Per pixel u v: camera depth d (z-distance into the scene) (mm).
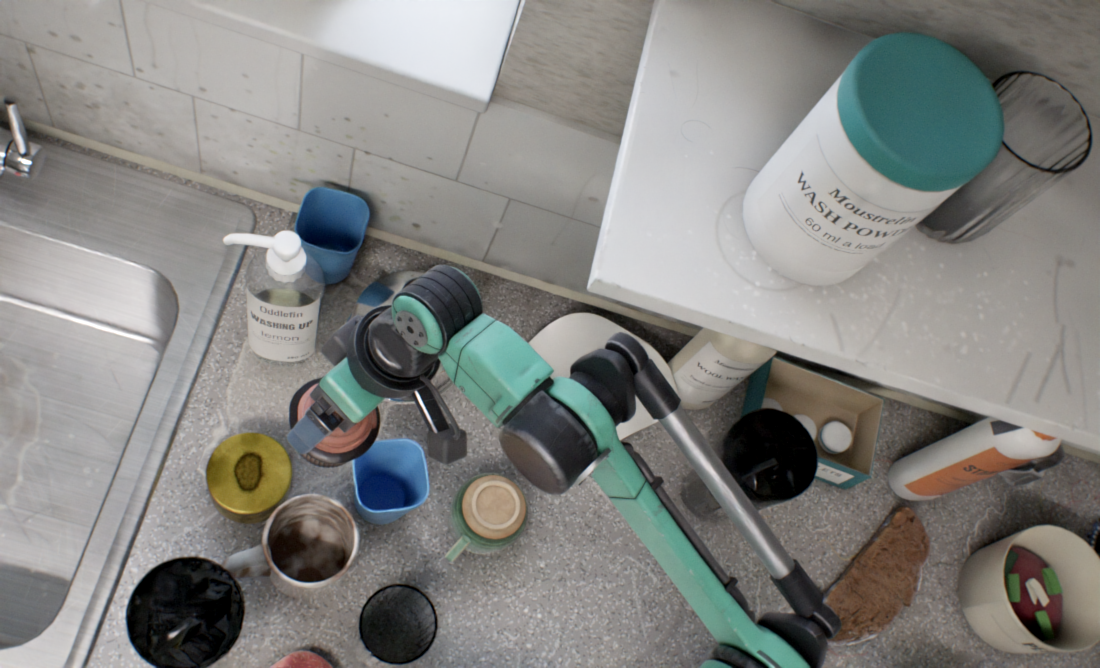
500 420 606
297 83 921
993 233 694
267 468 972
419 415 1075
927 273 671
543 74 849
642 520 626
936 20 707
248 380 1048
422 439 1067
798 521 1128
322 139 994
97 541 963
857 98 531
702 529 1100
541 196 998
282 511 926
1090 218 718
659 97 672
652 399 597
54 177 1074
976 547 1164
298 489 1022
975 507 1182
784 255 629
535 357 609
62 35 936
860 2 708
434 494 1050
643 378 594
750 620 641
